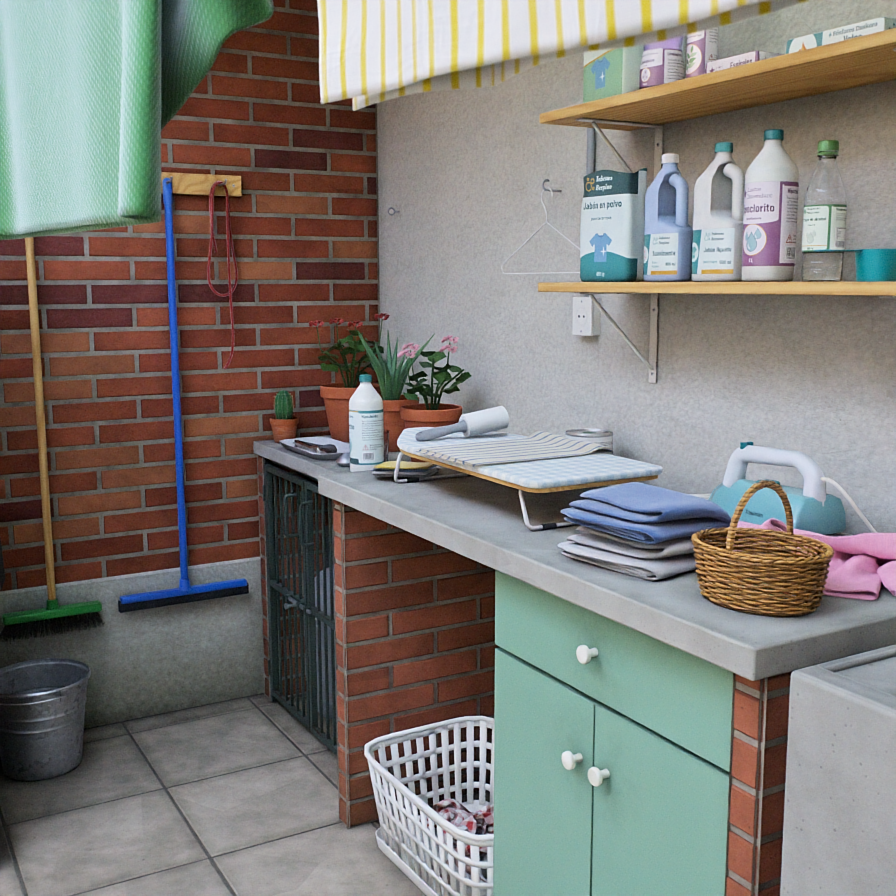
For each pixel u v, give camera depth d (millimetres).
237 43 3175
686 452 2280
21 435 3020
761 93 1886
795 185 1805
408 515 2126
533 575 1747
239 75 3192
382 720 2628
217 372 3279
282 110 3270
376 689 2606
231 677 3431
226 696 3432
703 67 1936
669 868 1572
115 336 3112
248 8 918
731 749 1420
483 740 2677
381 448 2752
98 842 2565
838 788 1199
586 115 2129
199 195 3179
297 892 2352
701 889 1514
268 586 3343
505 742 1955
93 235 3047
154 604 3221
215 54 926
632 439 2435
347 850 2525
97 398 3112
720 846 1472
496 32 612
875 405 1851
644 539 1612
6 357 2975
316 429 3468
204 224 3197
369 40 707
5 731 2854
